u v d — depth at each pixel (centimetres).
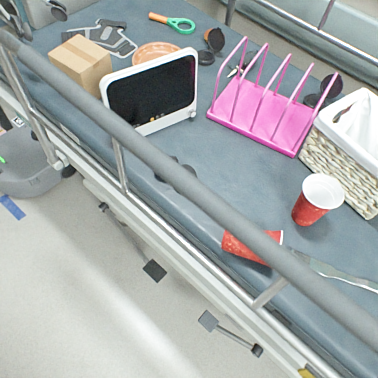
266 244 39.0
